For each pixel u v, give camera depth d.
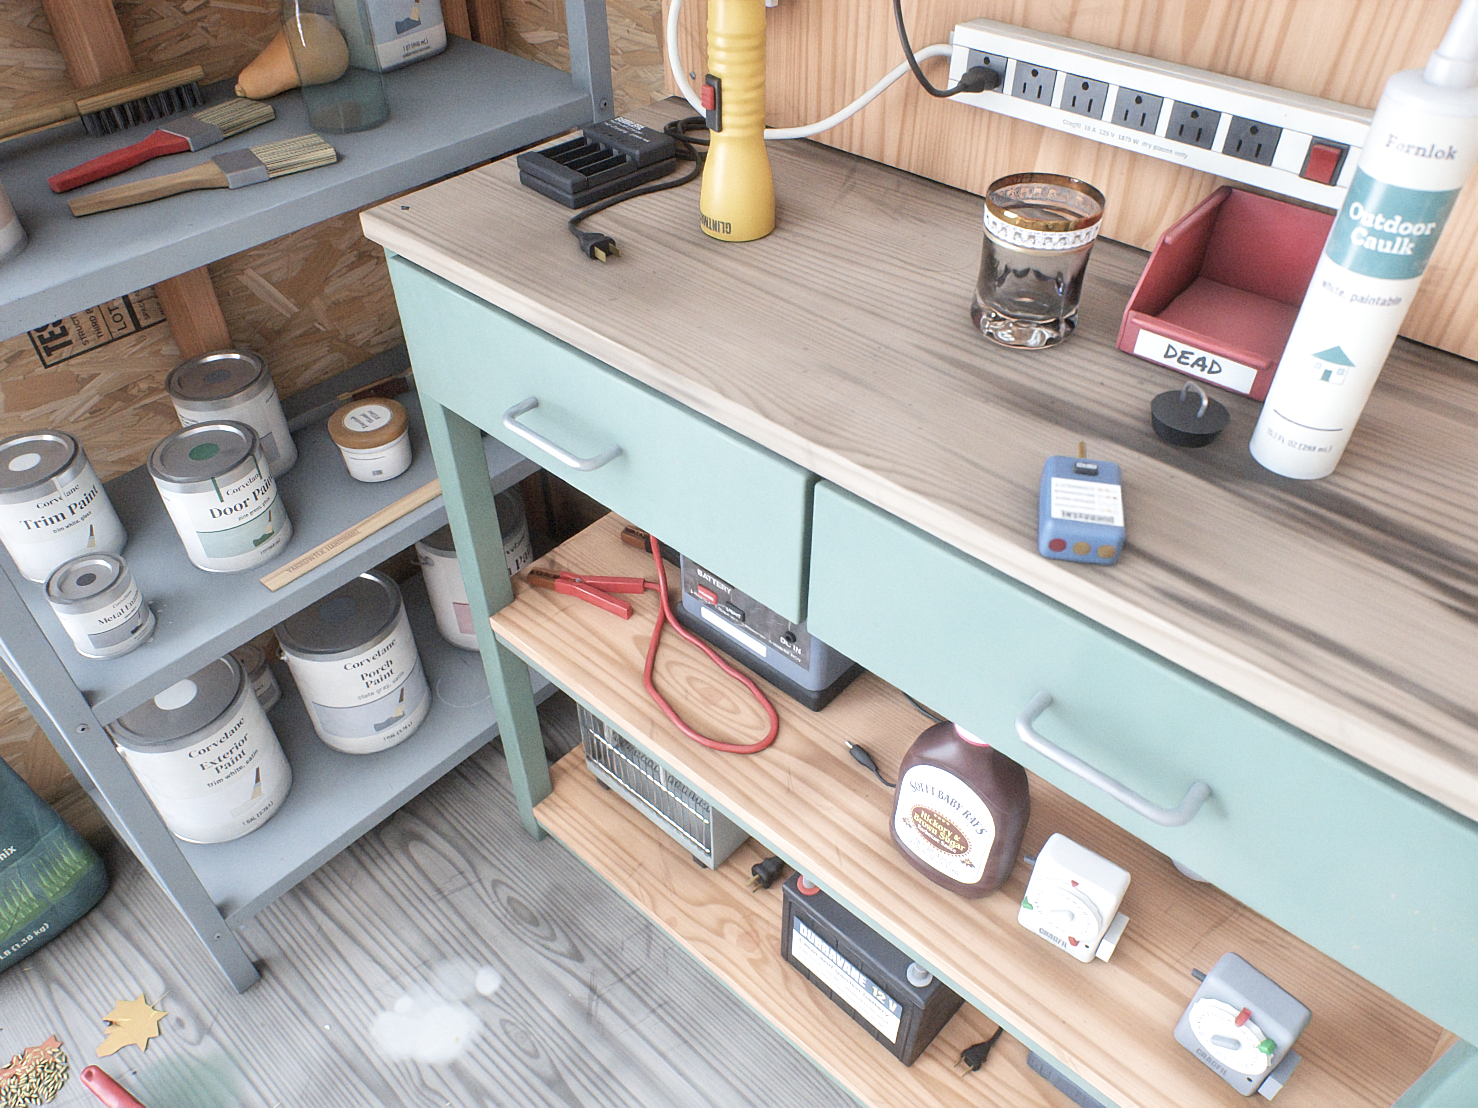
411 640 1.405
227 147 1.002
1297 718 0.516
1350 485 0.623
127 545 1.162
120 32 1.054
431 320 0.896
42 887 1.321
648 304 0.780
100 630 1.015
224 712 1.235
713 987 1.335
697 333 0.750
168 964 1.357
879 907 0.931
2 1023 1.300
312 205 0.933
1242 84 0.711
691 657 1.148
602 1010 1.314
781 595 0.753
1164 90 0.729
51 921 1.351
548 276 0.812
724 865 1.372
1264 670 0.517
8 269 0.824
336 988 1.334
